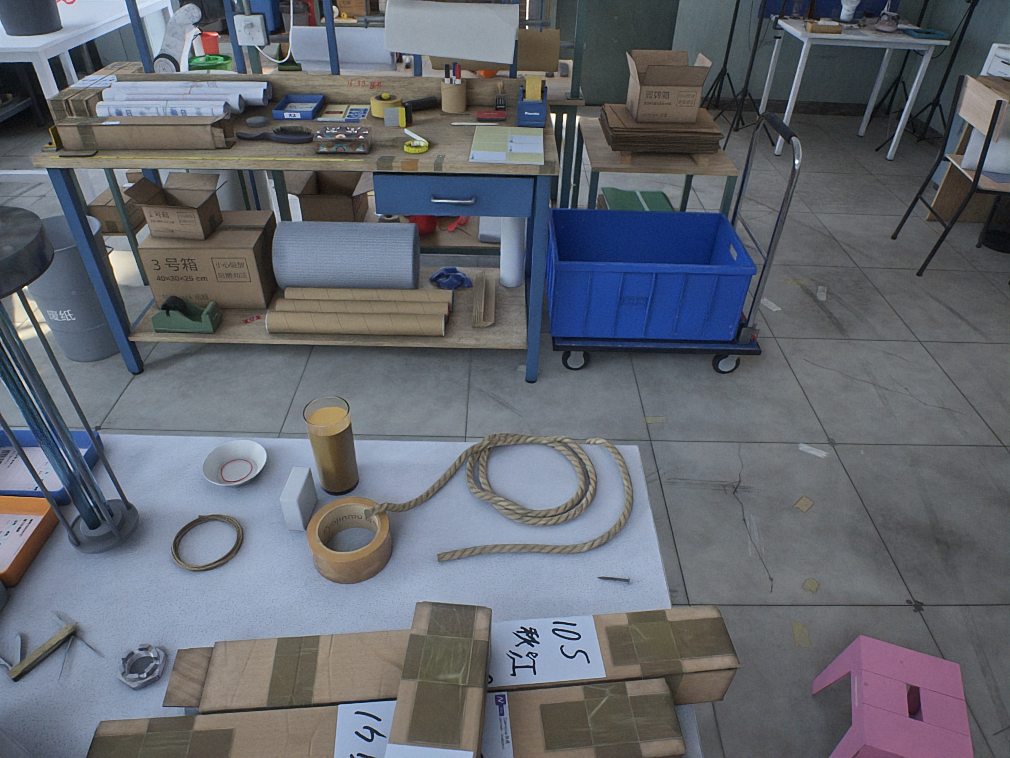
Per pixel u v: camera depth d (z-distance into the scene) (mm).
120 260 2978
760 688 1504
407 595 820
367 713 631
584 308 2234
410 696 571
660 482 2000
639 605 816
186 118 1872
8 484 933
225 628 777
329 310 2299
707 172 2489
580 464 987
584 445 1034
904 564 1779
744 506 1931
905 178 3997
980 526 1886
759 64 4743
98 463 978
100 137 1849
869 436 2178
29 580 818
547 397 2296
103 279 2098
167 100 2030
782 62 4732
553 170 1845
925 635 1613
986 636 1611
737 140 4434
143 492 937
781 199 3680
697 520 1887
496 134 2012
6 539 860
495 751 607
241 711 634
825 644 1592
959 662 1557
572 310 2240
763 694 1493
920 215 3575
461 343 2260
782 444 2139
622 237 2497
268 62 5779
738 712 1461
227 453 987
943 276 3044
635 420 2214
